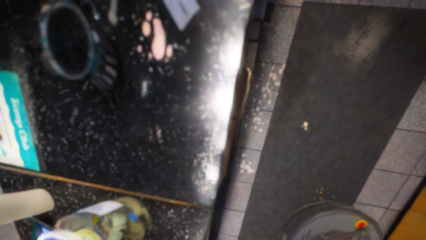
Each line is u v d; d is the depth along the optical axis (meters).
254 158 1.135
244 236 1.374
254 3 0.491
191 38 0.352
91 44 0.305
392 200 1.092
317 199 1.165
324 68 0.902
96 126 0.458
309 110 0.982
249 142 1.103
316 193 1.152
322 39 0.861
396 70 0.858
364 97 0.918
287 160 1.104
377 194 1.092
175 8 0.337
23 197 0.546
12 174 0.612
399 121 0.933
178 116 0.414
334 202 1.060
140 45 0.372
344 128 0.987
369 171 1.049
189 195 0.489
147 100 0.412
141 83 0.400
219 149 0.427
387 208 1.116
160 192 0.502
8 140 0.522
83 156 0.499
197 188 0.477
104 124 0.452
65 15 0.311
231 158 1.160
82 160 0.505
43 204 0.594
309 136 1.032
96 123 0.455
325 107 0.964
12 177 0.617
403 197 1.073
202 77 0.375
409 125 0.934
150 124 0.432
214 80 0.373
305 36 0.867
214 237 1.429
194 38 0.351
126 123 0.442
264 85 0.975
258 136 1.081
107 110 0.437
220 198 1.286
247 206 1.271
